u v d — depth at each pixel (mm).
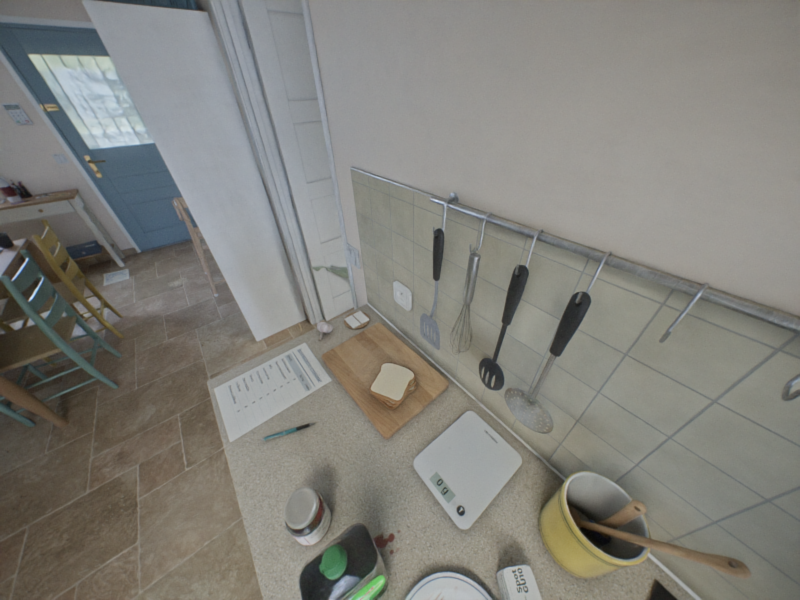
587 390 497
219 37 1298
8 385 1475
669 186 318
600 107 337
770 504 356
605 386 467
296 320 2392
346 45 649
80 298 2035
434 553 543
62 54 2555
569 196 403
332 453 694
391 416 744
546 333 517
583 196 389
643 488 488
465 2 410
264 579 521
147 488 1442
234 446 714
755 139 261
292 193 1736
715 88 267
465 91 464
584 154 369
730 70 257
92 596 1144
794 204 258
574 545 459
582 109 352
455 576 504
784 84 239
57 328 1776
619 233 373
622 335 413
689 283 303
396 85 577
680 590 499
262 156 1578
